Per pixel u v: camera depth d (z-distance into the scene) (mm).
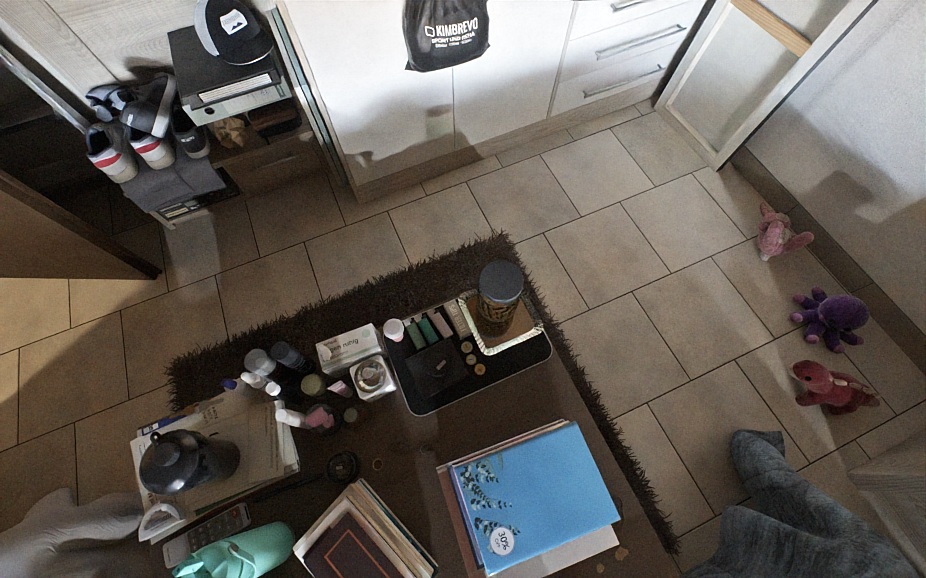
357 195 1595
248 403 890
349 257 1555
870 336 1384
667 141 1750
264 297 1496
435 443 862
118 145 1331
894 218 1251
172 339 1438
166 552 776
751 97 1468
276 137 1470
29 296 1520
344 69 1124
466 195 1660
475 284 1469
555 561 745
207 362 1376
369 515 716
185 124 1430
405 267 1532
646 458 1246
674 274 1495
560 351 1376
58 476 1264
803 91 1352
